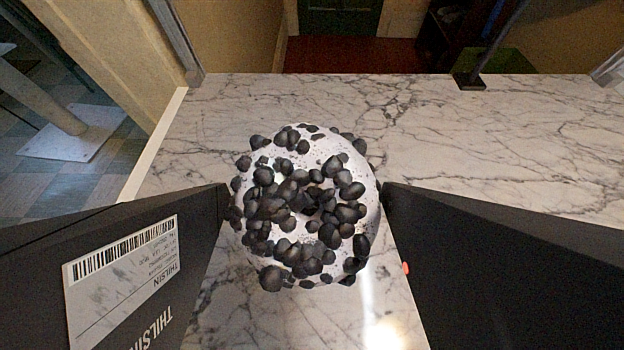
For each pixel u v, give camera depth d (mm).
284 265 90
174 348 63
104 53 474
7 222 1201
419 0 2062
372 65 2049
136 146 1498
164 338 59
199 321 270
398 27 2249
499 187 377
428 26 2042
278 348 256
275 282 89
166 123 455
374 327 268
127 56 479
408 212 83
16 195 1290
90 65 498
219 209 97
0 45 1132
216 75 541
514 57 1368
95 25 426
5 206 1252
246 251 97
